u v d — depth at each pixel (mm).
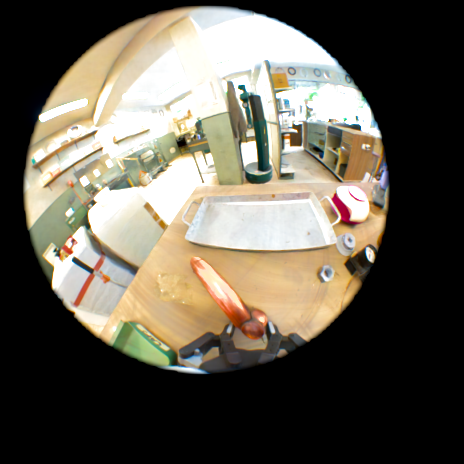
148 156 3532
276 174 1782
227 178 1611
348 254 68
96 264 403
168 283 175
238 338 60
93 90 908
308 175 1424
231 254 204
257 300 109
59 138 944
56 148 885
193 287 161
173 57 1261
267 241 196
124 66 720
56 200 1045
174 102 4401
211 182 2268
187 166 3782
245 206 306
